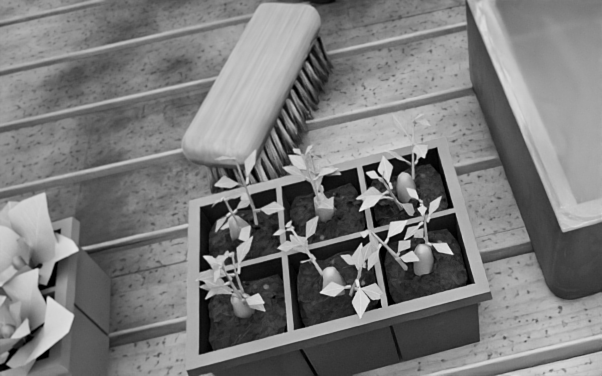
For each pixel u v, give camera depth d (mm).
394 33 516
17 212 352
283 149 459
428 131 453
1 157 487
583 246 321
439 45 502
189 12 562
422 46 504
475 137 445
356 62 501
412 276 325
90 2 589
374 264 323
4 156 487
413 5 533
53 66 541
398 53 502
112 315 397
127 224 436
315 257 339
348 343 328
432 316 325
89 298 377
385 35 515
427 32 514
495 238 398
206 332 323
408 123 460
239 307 313
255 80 421
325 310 317
